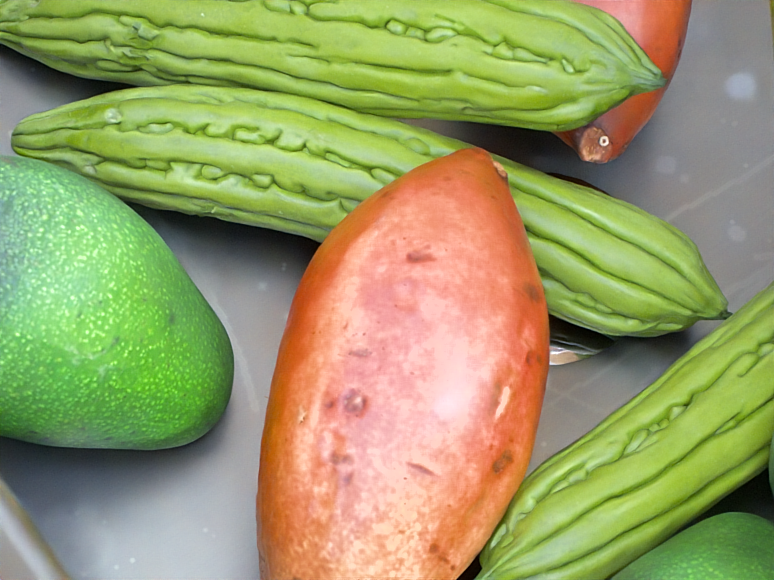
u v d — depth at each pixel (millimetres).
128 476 380
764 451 353
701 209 401
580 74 341
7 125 411
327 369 324
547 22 340
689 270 367
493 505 336
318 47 365
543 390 342
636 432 350
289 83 375
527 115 349
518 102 346
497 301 327
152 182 375
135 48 388
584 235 363
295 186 371
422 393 320
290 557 328
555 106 345
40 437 340
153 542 374
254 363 389
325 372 324
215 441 382
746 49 415
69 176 325
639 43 365
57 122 379
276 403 335
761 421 348
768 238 398
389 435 320
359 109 377
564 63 340
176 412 352
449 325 322
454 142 371
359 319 323
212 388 357
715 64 414
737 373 350
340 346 323
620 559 345
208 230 400
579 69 340
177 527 376
